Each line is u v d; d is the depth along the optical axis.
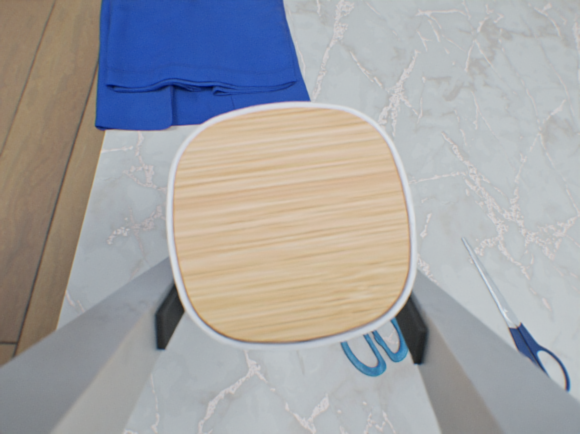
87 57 0.497
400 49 0.572
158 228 0.418
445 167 0.497
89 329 0.075
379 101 0.527
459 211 0.474
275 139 0.095
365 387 0.380
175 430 0.347
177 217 0.091
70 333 0.073
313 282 0.091
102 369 0.064
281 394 0.369
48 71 0.481
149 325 0.084
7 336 0.361
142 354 0.081
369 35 0.575
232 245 0.091
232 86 0.495
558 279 0.454
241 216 0.092
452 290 0.432
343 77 0.536
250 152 0.094
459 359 0.072
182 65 0.485
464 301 0.428
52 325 0.369
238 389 0.366
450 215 0.470
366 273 0.092
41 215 0.409
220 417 0.355
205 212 0.092
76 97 0.472
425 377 0.087
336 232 0.093
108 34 0.497
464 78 0.564
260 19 0.547
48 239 0.400
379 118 0.516
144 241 0.411
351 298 0.091
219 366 0.372
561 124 0.551
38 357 0.066
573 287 0.452
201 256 0.090
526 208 0.487
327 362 0.385
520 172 0.509
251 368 0.374
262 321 0.089
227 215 0.092
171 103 0.469
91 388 0.061
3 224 0.401
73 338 0.072
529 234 0.473
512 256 0.458
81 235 0.405
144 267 0.400
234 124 0.095
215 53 0.506
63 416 0.054
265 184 0.093
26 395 0.057
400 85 0.544
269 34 0.535
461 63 0.575
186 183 0.092
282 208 0.093
